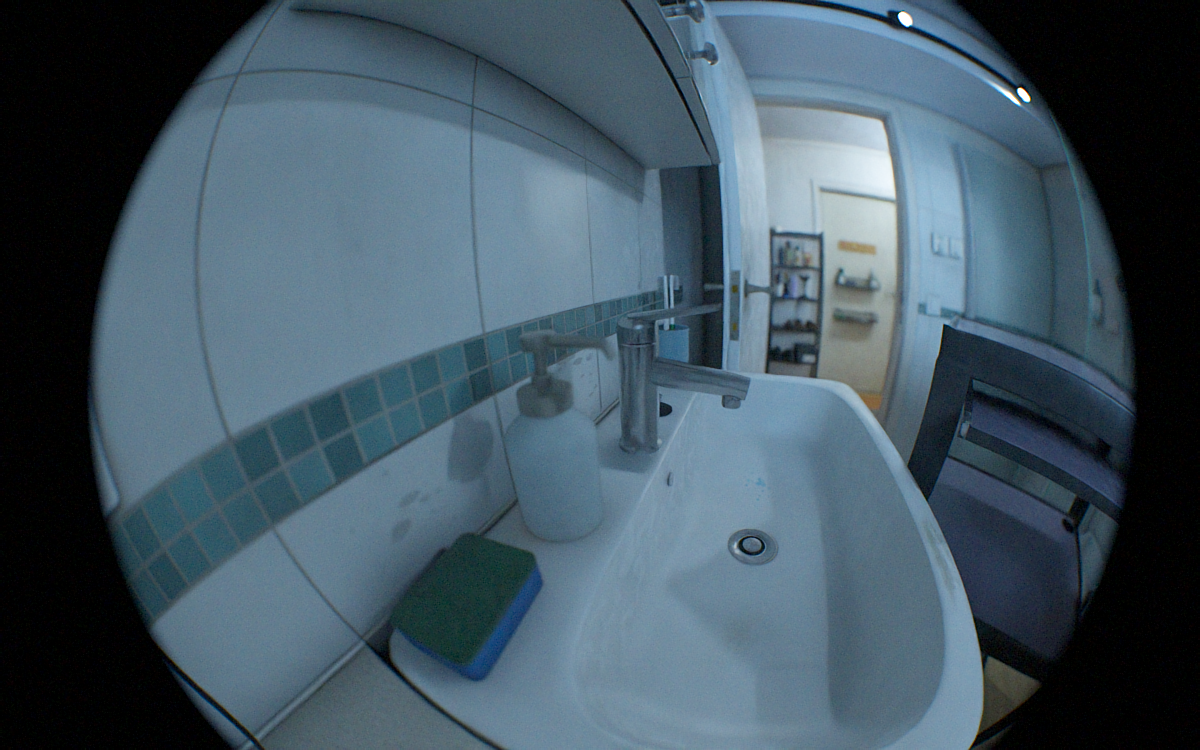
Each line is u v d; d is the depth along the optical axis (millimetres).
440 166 172
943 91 352
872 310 2377
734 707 178
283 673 63
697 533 414
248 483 84
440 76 137
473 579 172
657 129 359
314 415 125
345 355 141
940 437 268
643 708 186
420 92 130
